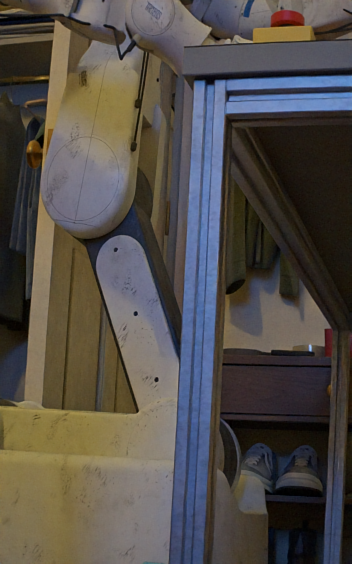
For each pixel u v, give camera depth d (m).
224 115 1.037
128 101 1.649
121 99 1.653
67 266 2.148
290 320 2.816
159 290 1.625
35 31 3.741
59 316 2.103
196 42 1.360
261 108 1.027
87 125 1.660
